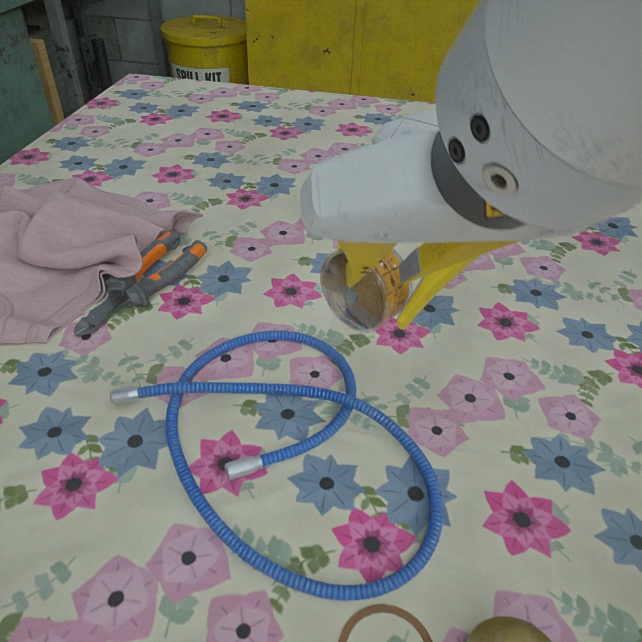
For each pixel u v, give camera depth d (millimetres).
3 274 667
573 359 612
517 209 174
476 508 473
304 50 2276
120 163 935
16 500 467
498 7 142
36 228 679
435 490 472
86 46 2838
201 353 604
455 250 307
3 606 404
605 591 424
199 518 460
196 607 407
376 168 223
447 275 409
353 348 616
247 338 609
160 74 2855
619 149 134
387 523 461
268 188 884
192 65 2455
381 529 457
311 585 410
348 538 450
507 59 140
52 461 497
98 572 424
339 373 587
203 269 718
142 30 2823
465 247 299
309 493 480
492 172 166
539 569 435
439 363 602
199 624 399
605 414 555
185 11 2724
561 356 615
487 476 497
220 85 1230
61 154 955
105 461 498
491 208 204
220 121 1080
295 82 2365
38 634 391
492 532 457
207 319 645
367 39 2204
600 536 457
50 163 928
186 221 772
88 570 425
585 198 158
